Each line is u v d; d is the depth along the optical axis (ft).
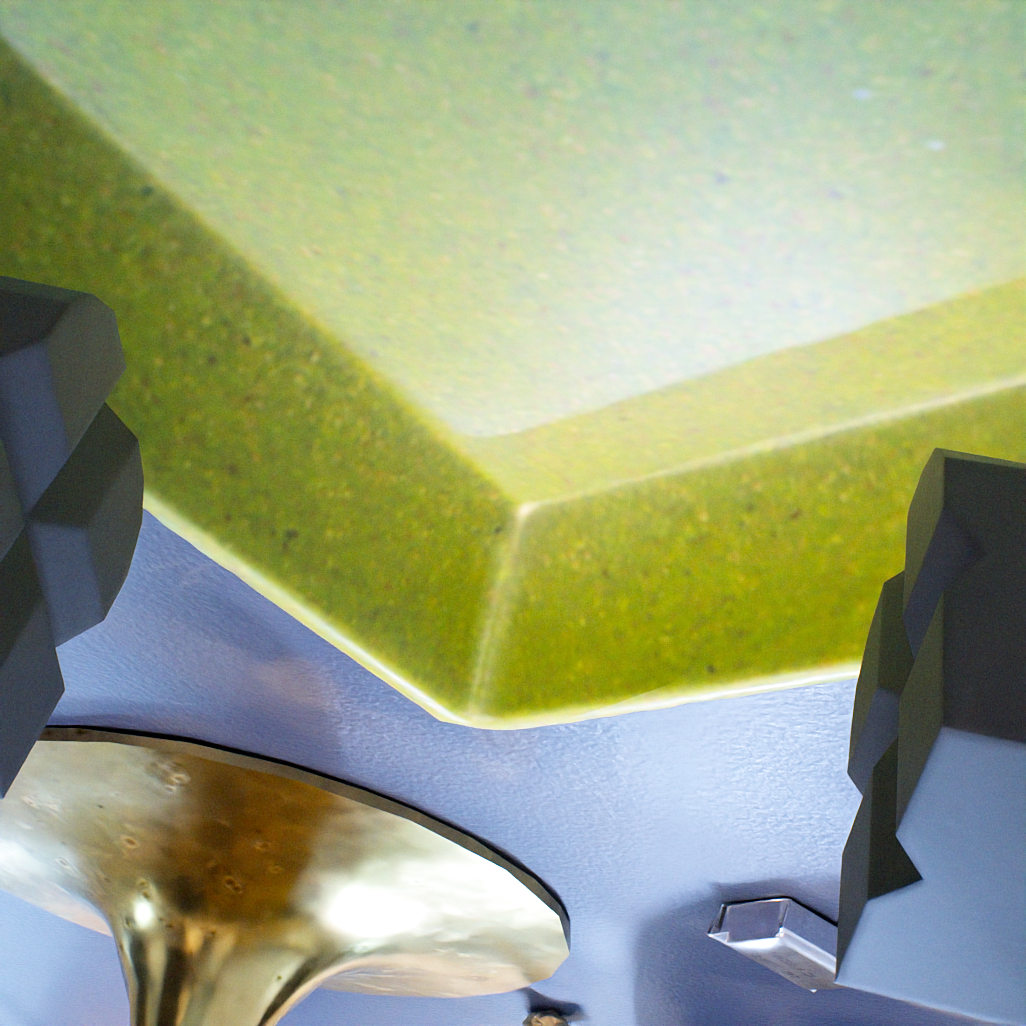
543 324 0.350
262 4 0.285
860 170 0.293
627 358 0.355
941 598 0.177
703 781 0.597
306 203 0.329
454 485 0.405
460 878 0.730
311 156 0.317
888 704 0.211
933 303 0.321
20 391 0.202
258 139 0.315
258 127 0.312
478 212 0.322
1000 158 0.284
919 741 0.173
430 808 0.685
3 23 0.301
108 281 0.334
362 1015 1.067
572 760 0.603
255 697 0.612
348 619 0.397
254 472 0.369
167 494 0.356
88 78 0.309
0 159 0.313
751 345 0.343
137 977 0.772
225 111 0.310
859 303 0.325
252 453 0.367
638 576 0.399
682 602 0.391
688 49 0.276
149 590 0.546
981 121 0.277
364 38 0.287
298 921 0.761
